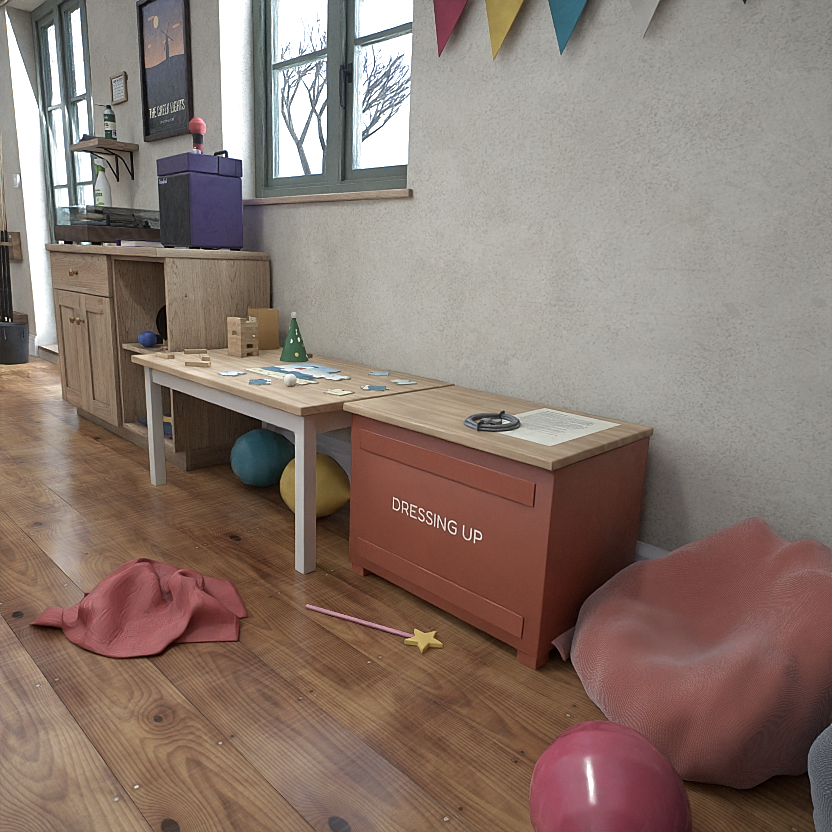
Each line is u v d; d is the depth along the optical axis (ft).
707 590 4.209
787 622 3.622
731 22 4.348
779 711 3.306
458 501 4.667
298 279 8.125
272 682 4.181
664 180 4.802
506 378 6.073
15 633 4.595
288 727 3.788
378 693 4.115
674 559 4.396
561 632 4.536
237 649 4.514
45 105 14.897
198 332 7.884
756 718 3.280
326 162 8.298
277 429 8.840
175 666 4.302
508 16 5.408
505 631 4.525
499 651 4.614
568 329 5.540
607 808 2.578
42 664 4.267
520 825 3.189
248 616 4.929
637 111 4.870
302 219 7.899
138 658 4.370
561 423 4.923
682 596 4.250
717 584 4.185
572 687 4.251
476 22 5.757
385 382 6.289
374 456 5.253
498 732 3.817
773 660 3.443
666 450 5.081
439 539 4.859
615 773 2.673
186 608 4.833
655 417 5.106
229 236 8.024
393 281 6.946
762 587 3.944
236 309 8.186
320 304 7.884
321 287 7.825
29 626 4.686
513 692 4.179
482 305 6.151
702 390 4.822
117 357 8.833
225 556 5.889
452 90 6.046
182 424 7.969
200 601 4.703
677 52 4.613
